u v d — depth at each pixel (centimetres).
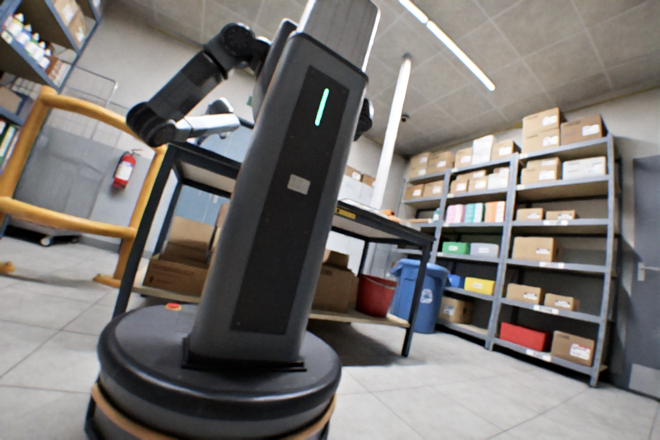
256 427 39.7
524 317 257.7
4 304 81.6
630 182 206.1
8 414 41.8
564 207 253.3
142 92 286.2
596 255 217.6
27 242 183.4
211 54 66.2
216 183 158.9
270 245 51.8
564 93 258.3
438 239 330.4
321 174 58.1
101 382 40.9
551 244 220.0
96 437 36.4
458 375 147.7
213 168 109.2
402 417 88.6
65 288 120.6
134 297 144.0
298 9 245.3
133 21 277.0
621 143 218.4
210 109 103.6
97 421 38.7
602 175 194.2
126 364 38.2
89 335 85.3
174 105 66.0
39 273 127.2
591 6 164.9
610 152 191.8
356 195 392.5
